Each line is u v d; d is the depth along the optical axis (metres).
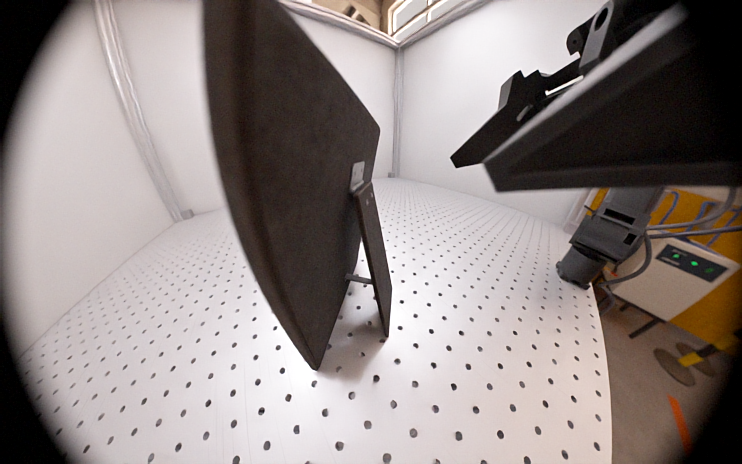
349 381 0.102
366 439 0.066
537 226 0.368
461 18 0.351
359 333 0.142
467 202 0.549
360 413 0.081
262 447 0.054
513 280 0.193
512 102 0.068
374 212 0.115
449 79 0.524
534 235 0.318
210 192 0.487
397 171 1.025
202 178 0.448
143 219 0.267
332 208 0.066
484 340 0.125
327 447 0.061
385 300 0.133
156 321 0.109
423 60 0.570
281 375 0.100
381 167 0.973
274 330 0.140
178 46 0.207
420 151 0.825
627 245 0.091
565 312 0.131
